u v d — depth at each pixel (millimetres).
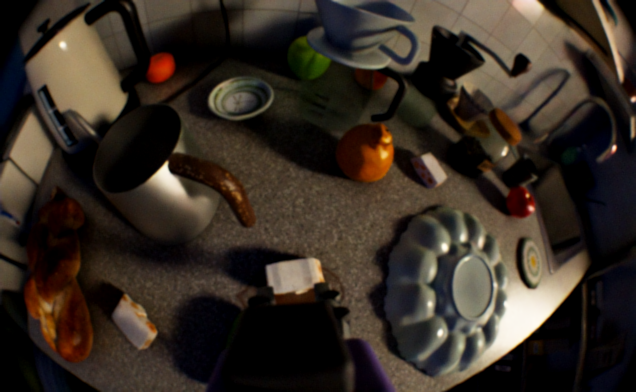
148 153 201
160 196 139
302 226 244
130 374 122
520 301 263
